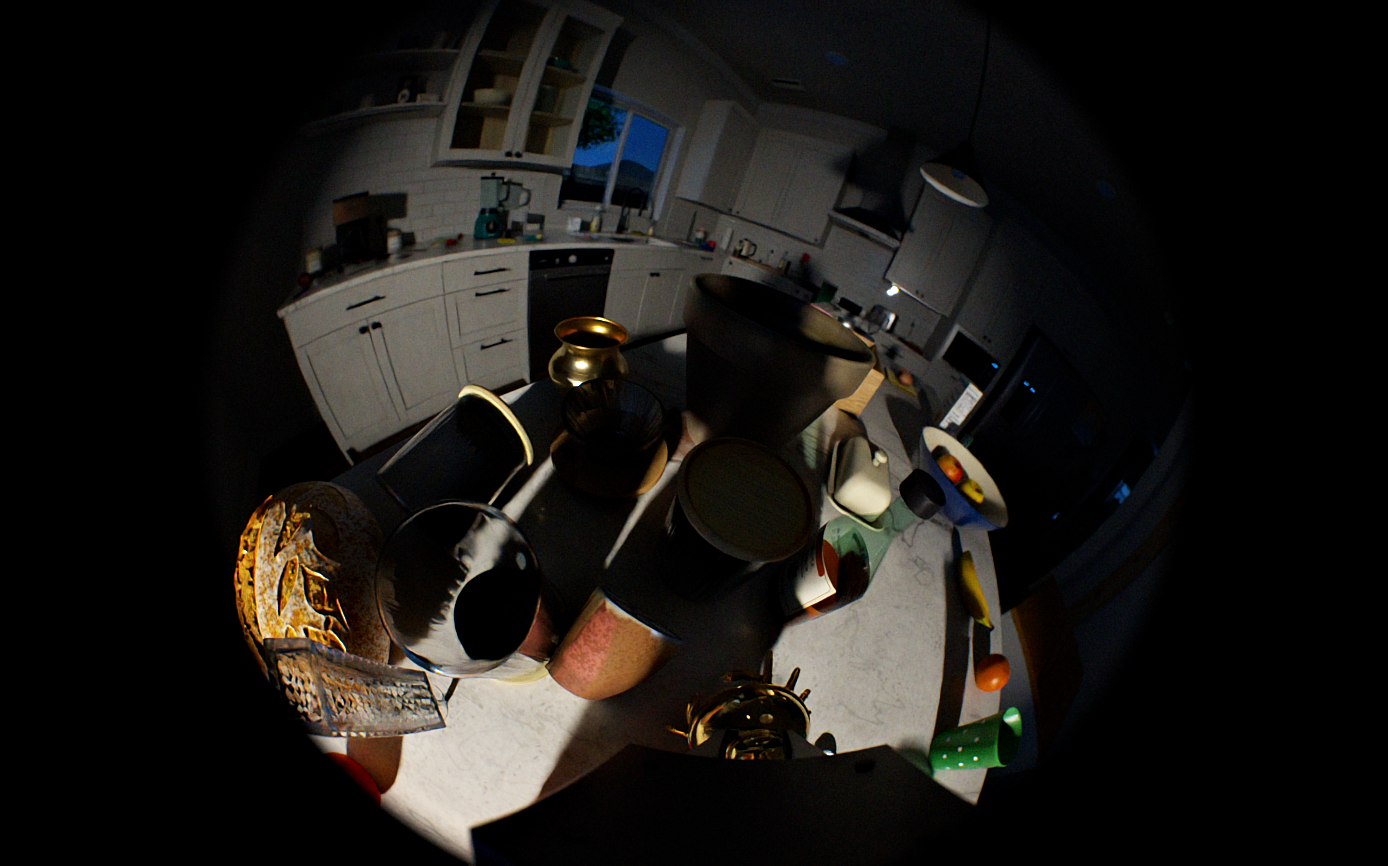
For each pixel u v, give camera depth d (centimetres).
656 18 76.6
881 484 36.3
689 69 136.6
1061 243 95.3
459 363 121.6
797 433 34.6
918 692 17.0
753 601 25.3
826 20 50.9
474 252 95.2
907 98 95.4
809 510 19.9
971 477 49.9
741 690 12.9
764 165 235.6
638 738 12.9
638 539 27.7
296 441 60.7
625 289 199.3
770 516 18.8
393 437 103.9
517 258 118.0
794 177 226.6
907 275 210.0
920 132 130.6
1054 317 112.0
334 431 66.0
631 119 157.4
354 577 8.8
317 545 7.2
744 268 276.7
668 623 21.8
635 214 235.2
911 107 103.7
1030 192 85.6
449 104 47.0
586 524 27.2
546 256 130.3
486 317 123.0
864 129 176.4
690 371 34.1
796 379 24.7
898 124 139.3
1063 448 158.2
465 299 106.6
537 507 26.6
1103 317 67.5
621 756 5.0
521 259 120.3
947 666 19.3
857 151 196.8
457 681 11.1
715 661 19.8
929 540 37.8
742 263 273.1
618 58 97.7
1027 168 65.7
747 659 20.4
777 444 35.2
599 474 28.9
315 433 73.4
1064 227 76.6
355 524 11.6
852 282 269.3
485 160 85.4
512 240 118.3
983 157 99.7
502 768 6.9
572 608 20.3
